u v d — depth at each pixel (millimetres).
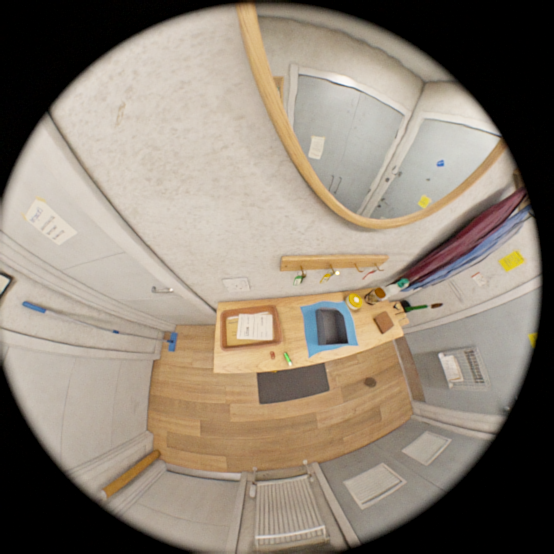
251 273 370
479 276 346
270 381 1037
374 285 571
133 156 89
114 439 347
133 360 813
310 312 514
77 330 383
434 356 654
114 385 556
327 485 353
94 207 107
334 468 487
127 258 327
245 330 468
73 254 234
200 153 113
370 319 488
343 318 432
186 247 251
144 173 112
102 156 70
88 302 423
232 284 400
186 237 227
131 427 525
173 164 115
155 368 1018
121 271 378
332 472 456
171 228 202
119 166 91
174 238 223
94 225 193
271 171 145
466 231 158
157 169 114
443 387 488
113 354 594
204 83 52
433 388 575
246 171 143
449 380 443
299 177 154
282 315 510
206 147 108
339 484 340
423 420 516
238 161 130
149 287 516
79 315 412
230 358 414
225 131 97
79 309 417
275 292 507
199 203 173
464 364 358
